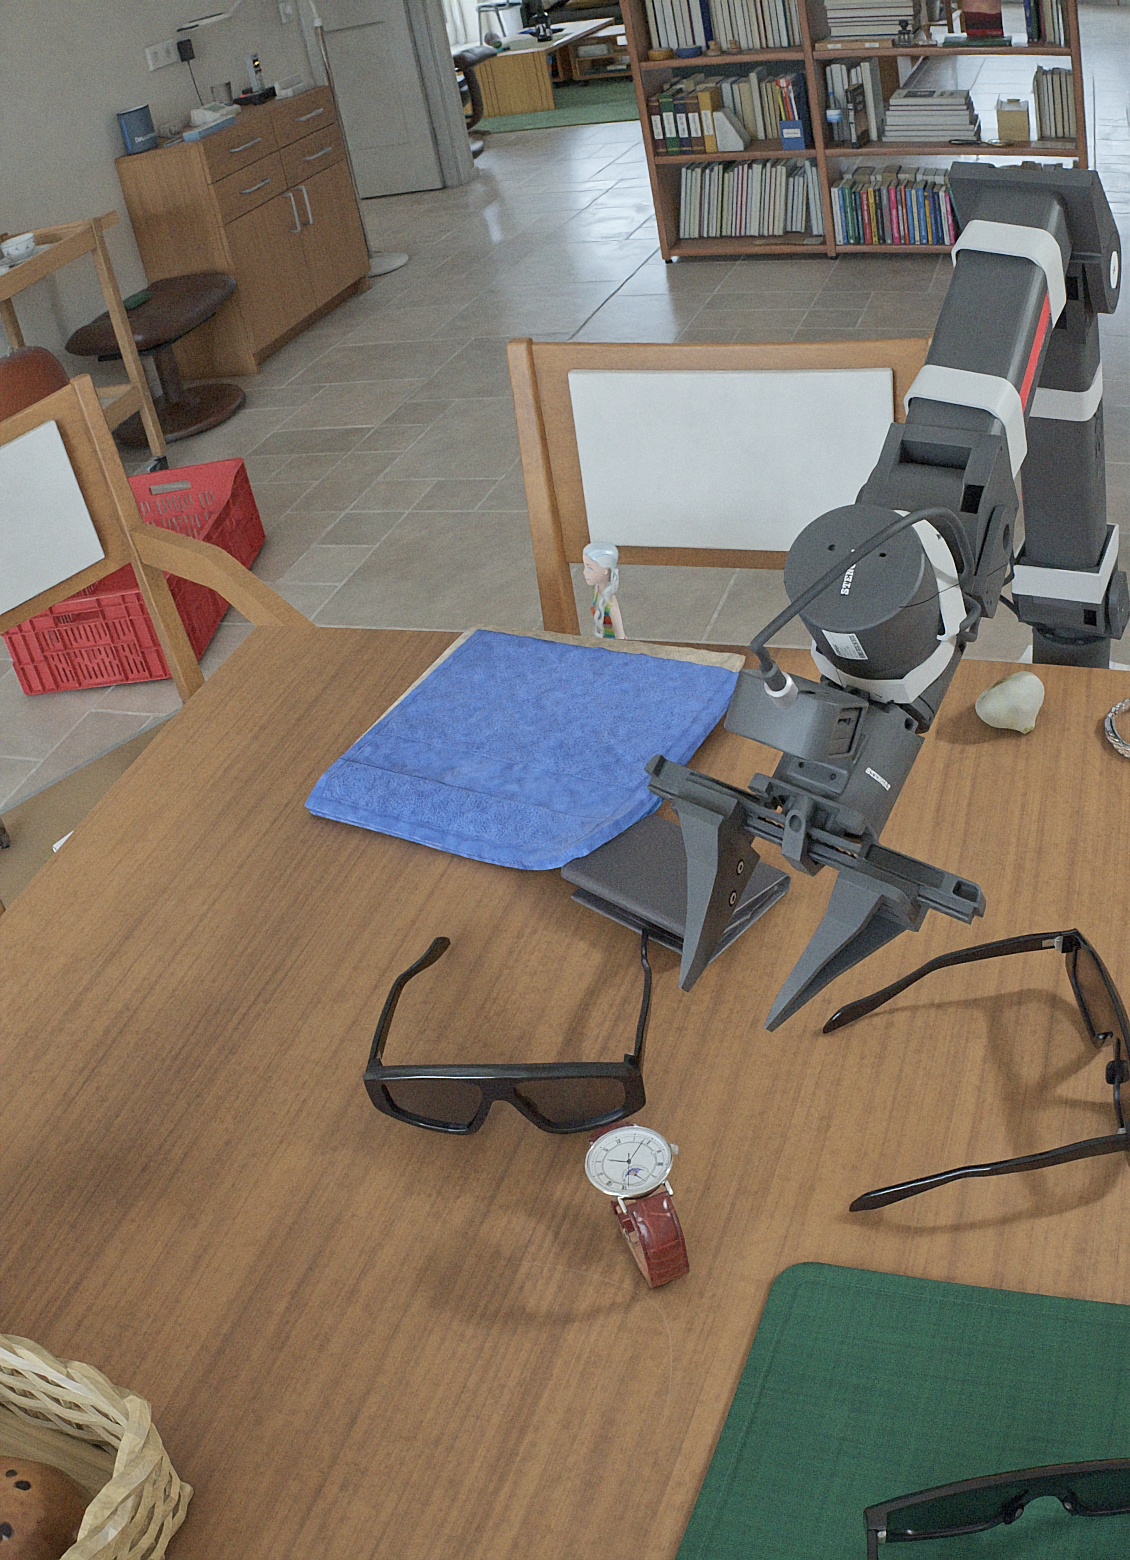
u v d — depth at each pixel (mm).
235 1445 586
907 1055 713
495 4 9395
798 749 557
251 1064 787
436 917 865
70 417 1569
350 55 5723
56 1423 585
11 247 3119
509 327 4147
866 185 4117
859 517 592
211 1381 617
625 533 1424
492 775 941
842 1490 523
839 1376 568
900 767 630
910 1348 572
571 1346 608
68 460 1577
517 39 7779
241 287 4054
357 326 4443
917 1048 716
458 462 3351
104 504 1627
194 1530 551
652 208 5109
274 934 877
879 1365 568
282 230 4213
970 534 634
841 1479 527
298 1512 554
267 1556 537
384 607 2817
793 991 612
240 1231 690
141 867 957
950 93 3957
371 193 6131
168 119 4089
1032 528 921
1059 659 1001
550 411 1381
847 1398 558
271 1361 623
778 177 4238
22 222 3570
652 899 807
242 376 4238
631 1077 684
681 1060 739
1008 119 3842
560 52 7870
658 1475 547
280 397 3996
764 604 2582
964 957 715
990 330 679
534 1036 771
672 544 1421
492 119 7405
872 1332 583
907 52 3717
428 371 3938
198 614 2794
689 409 1343
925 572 574
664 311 4042
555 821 891
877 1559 457
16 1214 717
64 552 1616
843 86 3969
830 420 1290
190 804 1009
